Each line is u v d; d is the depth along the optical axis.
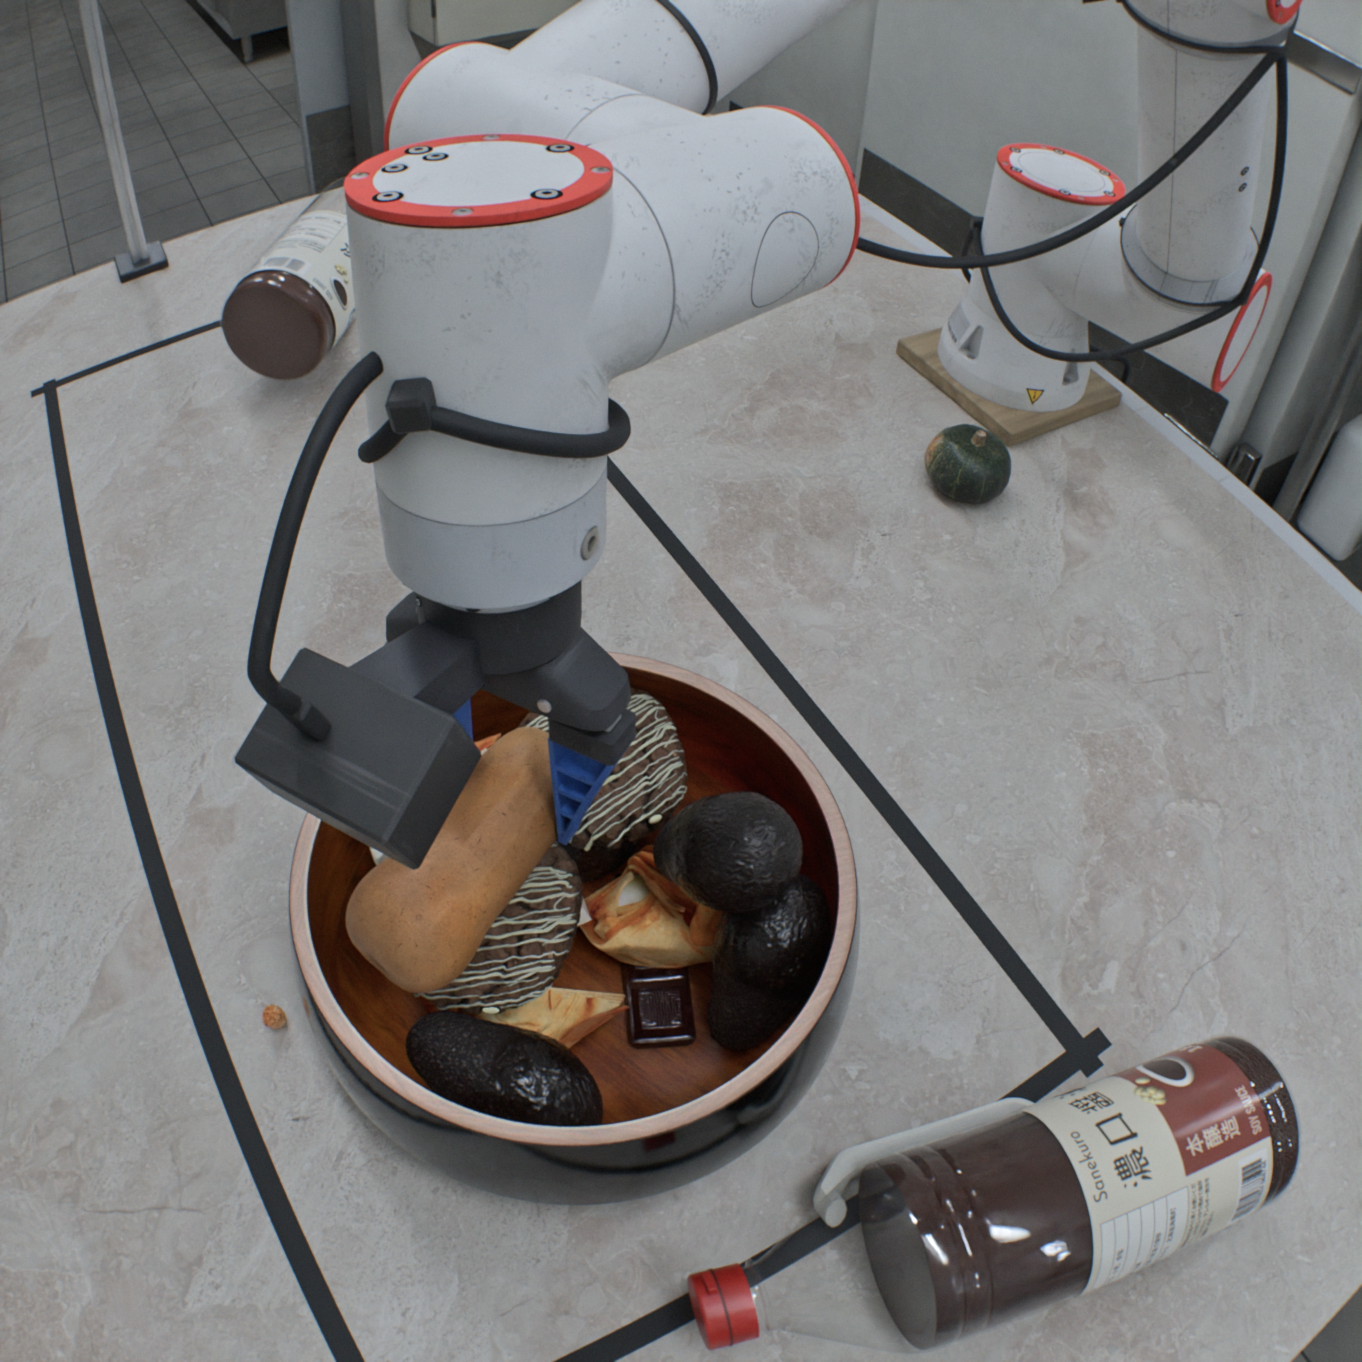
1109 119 1.501
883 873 0.670
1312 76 1.147
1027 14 1.532
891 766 0.722
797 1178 0.546
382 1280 0.498
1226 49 0.495
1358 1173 0.529
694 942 0.584
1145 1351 0.473
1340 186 1.256
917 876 0.669
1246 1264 0.500
